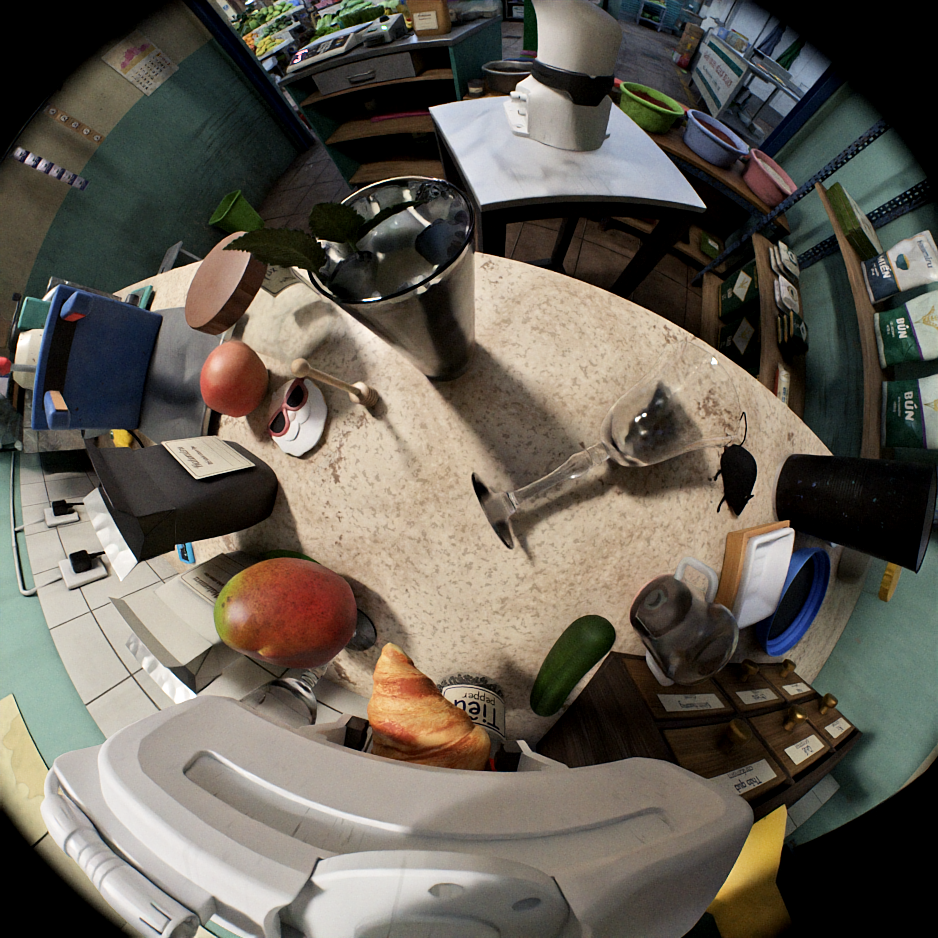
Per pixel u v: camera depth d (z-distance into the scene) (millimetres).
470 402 238
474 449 242
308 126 905
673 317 910
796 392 442
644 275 441
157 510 126
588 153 212
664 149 334
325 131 547
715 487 214
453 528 252
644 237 865
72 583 135
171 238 666
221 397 197
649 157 193
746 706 134
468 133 230
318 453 261
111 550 103
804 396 435
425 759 85
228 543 296
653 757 112
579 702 246
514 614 254
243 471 227
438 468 248
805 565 192
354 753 65
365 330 242
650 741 126
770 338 441
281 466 269
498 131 223
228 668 236
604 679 229
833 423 322
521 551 246
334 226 64
